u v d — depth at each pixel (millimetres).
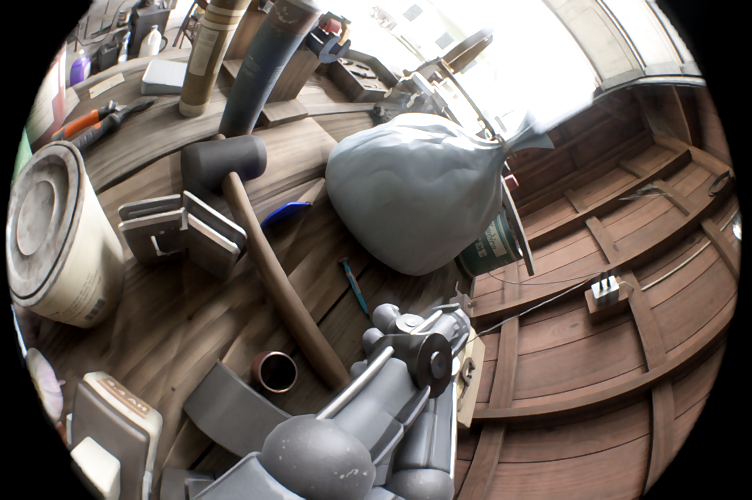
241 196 211
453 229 289
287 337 228
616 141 1083
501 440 528
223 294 198
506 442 526
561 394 526
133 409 66
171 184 187
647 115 670
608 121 1009
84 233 52
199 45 136
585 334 633
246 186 259
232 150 202
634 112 802
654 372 201
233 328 192
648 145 785
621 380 343
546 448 389
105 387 53
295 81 306
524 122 261
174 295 160
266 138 306
